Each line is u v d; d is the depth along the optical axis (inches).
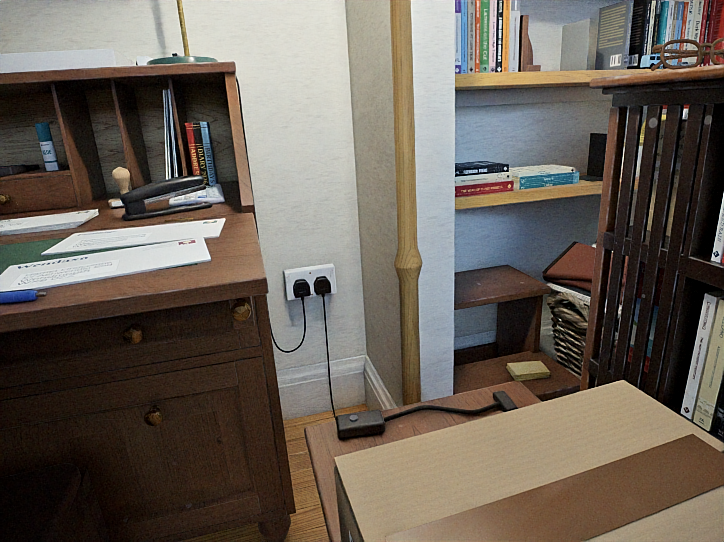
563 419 15.60
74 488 23.81
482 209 56.09
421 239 38.57
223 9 42.64
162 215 30.37
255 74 45.04
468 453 14.34
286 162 48.34
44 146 36.11
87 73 32.57
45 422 30.34
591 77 46.11
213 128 44.50
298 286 50.30
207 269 18.61
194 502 35.23
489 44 44.07
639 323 28.41
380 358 51.09
